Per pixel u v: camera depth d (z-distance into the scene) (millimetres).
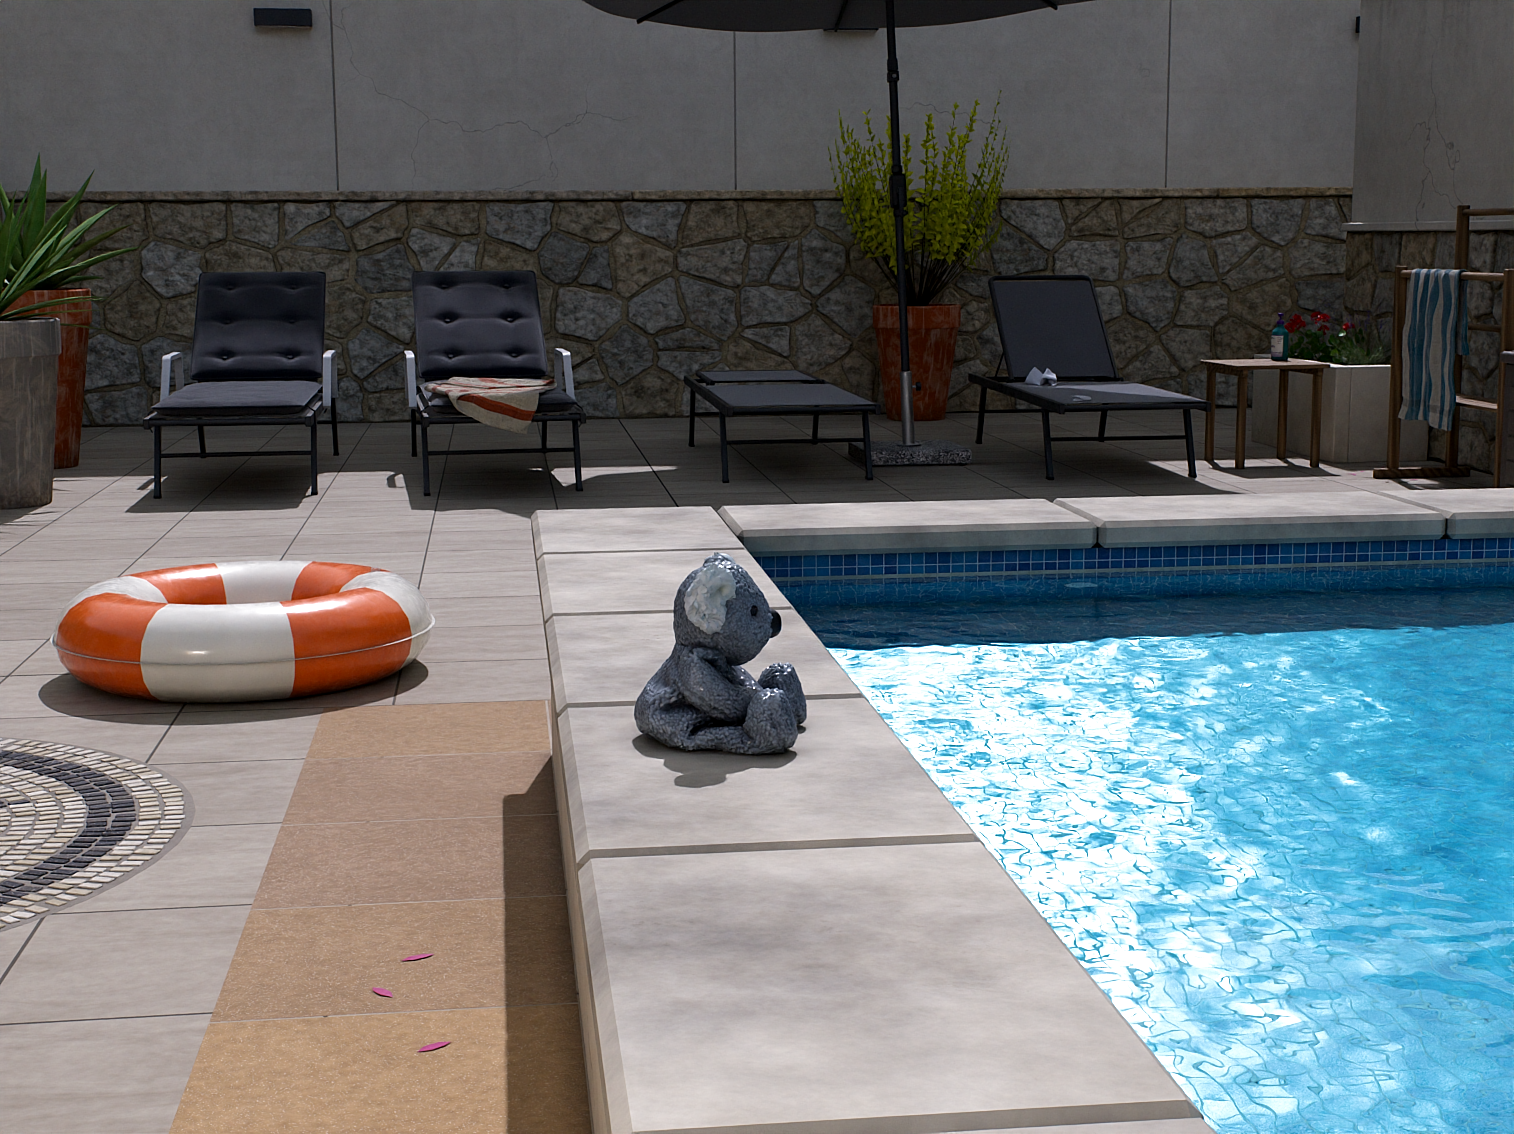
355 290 11264
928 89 11764
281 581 5051
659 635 2750
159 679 4446
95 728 4316
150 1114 2416
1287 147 12076
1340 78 12053
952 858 1760
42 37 11133
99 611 4558
